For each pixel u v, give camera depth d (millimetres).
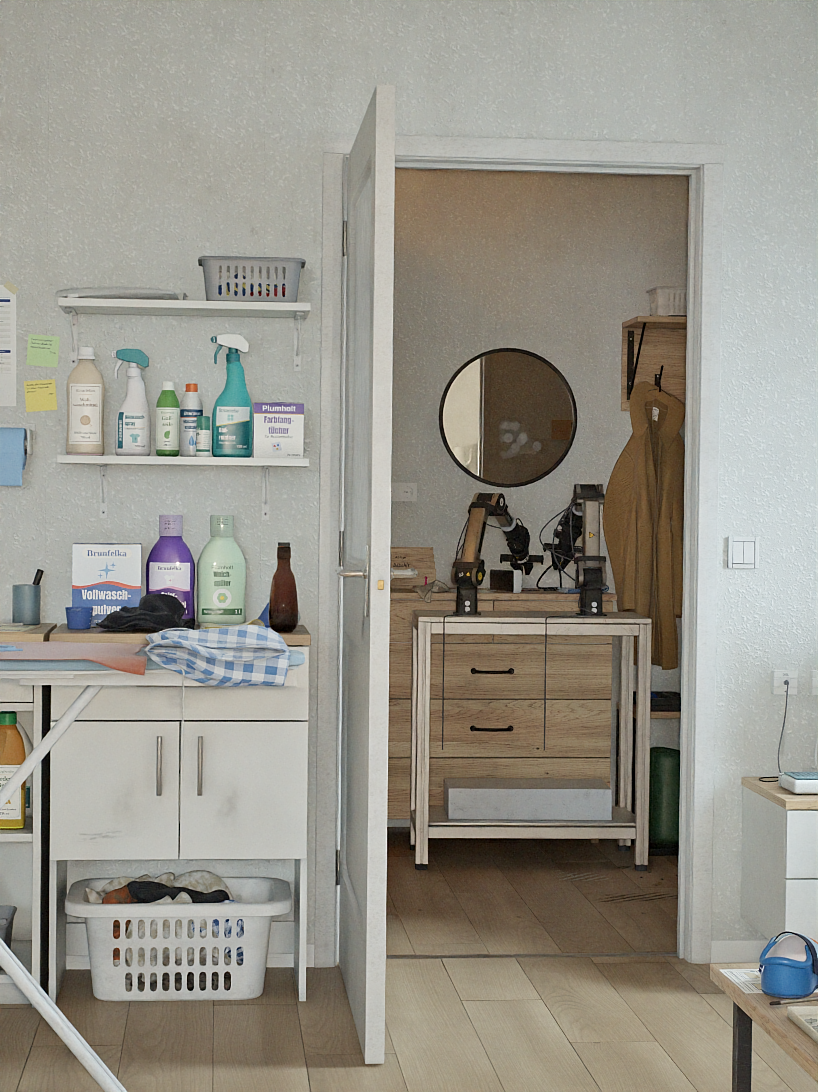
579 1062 4181
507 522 6705
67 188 4901
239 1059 4174
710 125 5046
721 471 5073
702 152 5032
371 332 4133
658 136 5034
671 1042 4344
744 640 5090
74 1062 4138
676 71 5034
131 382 4823
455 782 6523
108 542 4933
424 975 4928
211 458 4734
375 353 4084
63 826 4576
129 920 4718
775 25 5055
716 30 5041
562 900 5869
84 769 4577
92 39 4896
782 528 5092
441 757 7145
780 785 4869
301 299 4962
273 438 4788
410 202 7101
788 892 4686
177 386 4939
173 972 4637
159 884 4780
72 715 3502
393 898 5870
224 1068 4107
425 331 7119
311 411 4971
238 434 4840
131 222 4917
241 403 4842
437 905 5776
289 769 4622
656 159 5024
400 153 4964
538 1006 4640
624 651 6678
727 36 5044
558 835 6334
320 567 4970
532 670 6777
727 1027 4473
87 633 4567
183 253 4931
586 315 7171
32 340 4901
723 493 5075
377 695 4103
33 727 4920
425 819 6312
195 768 4601
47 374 4908
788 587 5097
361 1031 4232
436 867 6371
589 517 6504
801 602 5102
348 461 4868
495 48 4990
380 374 4086
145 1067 4106
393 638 6729
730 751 5095
